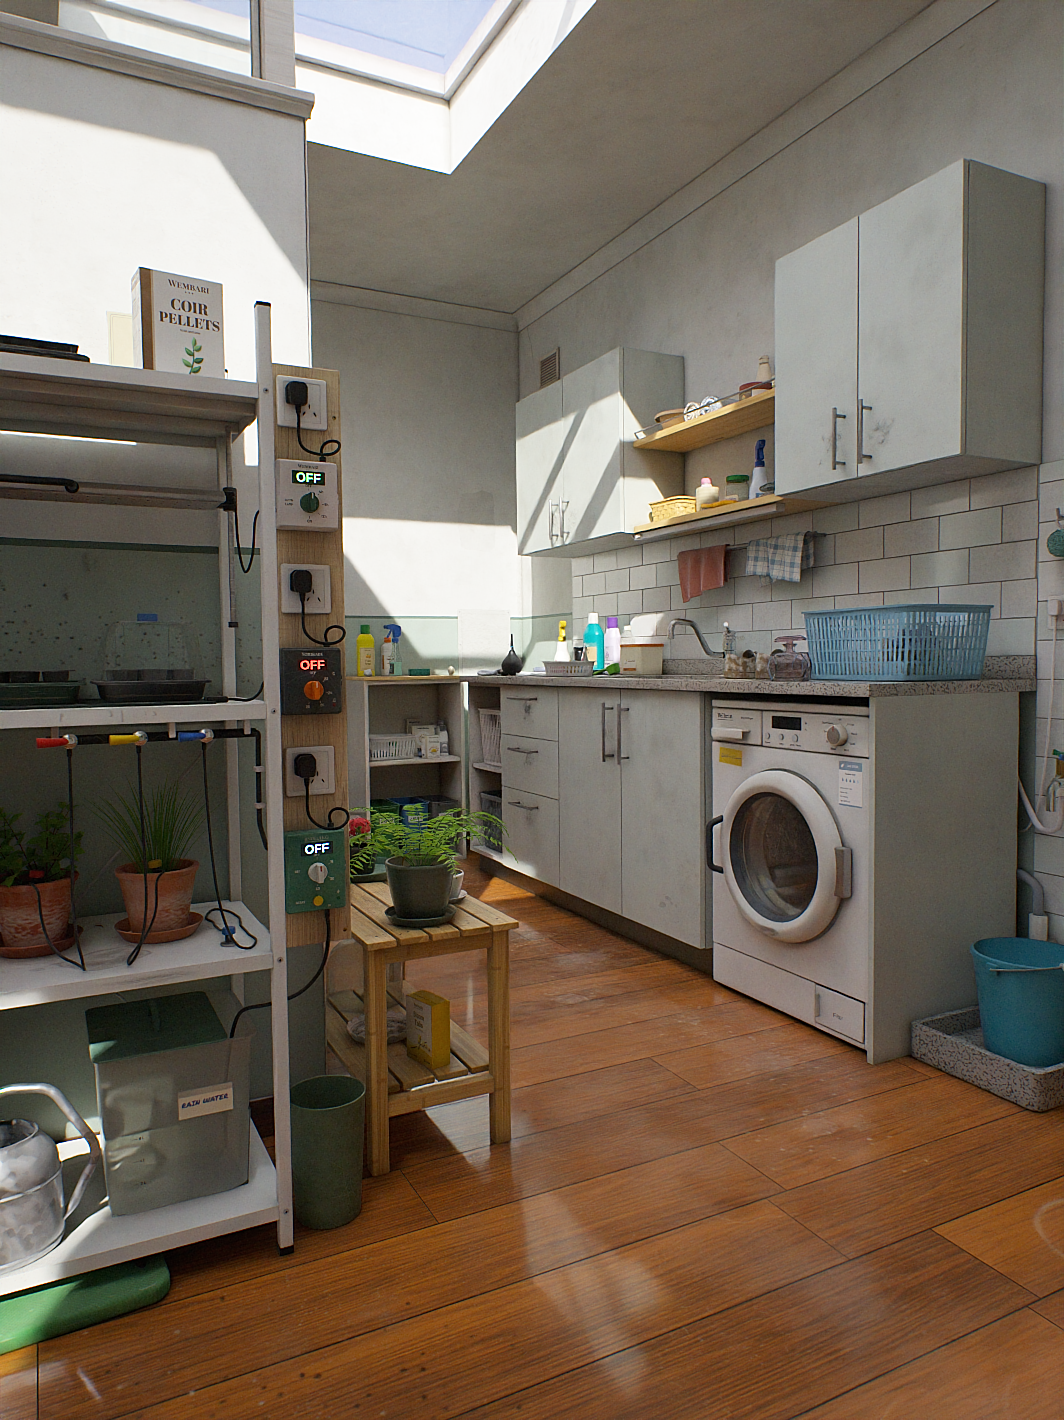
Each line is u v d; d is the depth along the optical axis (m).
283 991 1.548
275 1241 1.604
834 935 2.393
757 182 3.375
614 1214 1.671
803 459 2.797
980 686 2.388
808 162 3.154
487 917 1.926
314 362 4.563
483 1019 2.588
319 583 1.661
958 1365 1.306
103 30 2.991
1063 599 2.402
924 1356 1.324
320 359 4.576
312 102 1.915
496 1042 1.906
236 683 1.908
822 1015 2.438
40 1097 1.777
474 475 4.959
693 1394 1.260
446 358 4.864
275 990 1.542
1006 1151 1.868
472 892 4.012
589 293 4.398
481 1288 1.478
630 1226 1.635
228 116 1.859
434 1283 1.491
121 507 1.800
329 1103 1.744
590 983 2.866
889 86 2.852
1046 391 2.445
